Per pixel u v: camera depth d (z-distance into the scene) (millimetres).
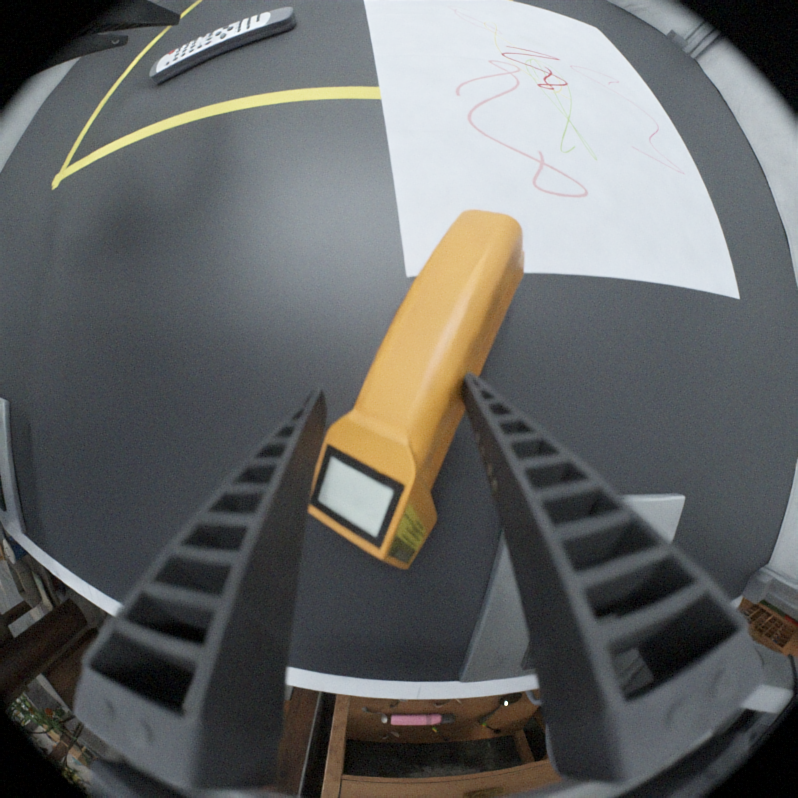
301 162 160
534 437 74
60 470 170
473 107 157
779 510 197
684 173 162
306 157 159
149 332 165
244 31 122
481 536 180
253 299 166
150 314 164
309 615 182
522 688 198
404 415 105
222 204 160
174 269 163
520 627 175
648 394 177
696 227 167
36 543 175
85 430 168
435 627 185
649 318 173
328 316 168
